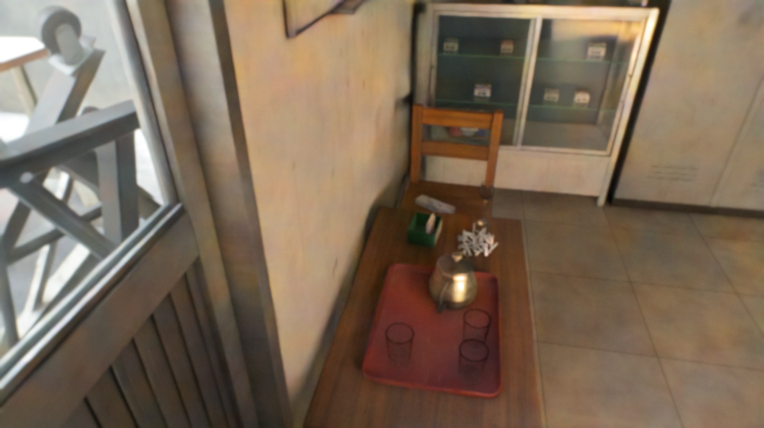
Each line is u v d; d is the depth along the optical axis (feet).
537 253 7.238
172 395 2.195
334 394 3.441
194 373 2.359
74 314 1.548
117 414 1.831
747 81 6.816
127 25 1.703
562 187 8.274
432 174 8.580
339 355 3.732
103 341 1.666
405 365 3.629
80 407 1.639
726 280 6.716
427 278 4.447
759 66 6.691
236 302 2.624
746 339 5.830
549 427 4.883
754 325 6.017
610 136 7.710
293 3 2.529
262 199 2.516
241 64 2.146
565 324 6.046
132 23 1.706
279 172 2.714
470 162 8.330
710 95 6.996
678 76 6.938
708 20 6.510
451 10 7.094
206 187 2.249
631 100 7.313
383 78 5.657
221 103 2.006
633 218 8.002
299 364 3.438
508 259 4.699
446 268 3.966
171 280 2.035
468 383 3.493
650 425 4.896
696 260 7.083
